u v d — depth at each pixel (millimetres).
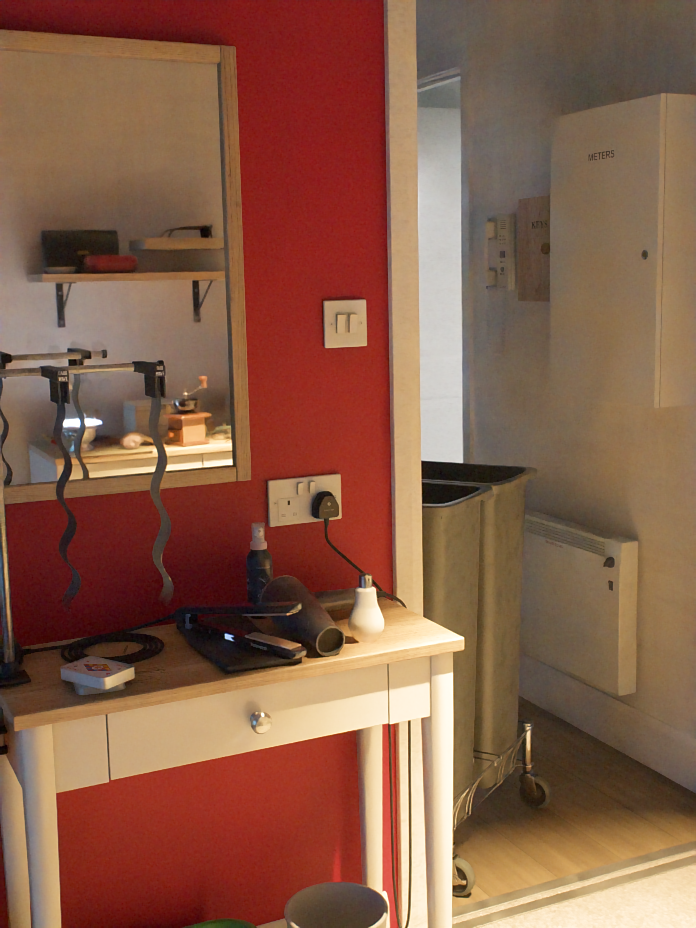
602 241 3009
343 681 1887
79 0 1895
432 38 4007
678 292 2869
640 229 2874
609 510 3348
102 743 1726
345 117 2116
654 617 3211
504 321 3701
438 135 4733
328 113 2101
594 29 3233
